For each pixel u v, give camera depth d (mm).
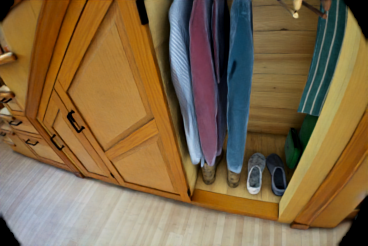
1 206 1125
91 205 1080
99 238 912
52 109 793
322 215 687
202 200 954
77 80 612
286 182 888
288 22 767
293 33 789
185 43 496
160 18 472
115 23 425
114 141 809
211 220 909
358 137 393
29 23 494
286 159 985
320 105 633
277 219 823
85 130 814
